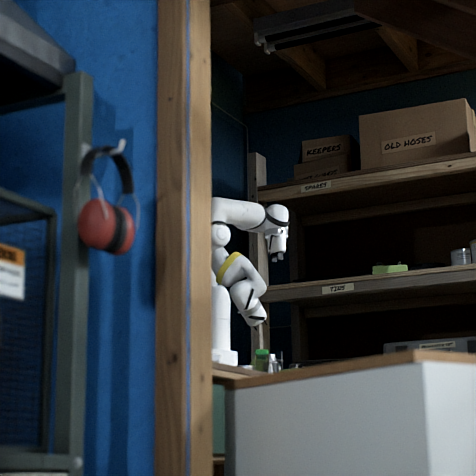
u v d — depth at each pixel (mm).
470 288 3584
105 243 1777
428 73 4064
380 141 3595
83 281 1822
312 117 4269
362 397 1712
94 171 2106
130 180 1901
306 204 3887
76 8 2233
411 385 1610
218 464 3330
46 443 1781
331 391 1789
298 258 3978
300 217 4054
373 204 3900
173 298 1923
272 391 1951
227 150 4236
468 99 3957
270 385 1961
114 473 1916
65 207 1852
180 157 1989
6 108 1994
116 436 1933
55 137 2177
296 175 3816
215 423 2577
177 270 1933
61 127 2176
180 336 1896
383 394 1666
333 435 1768
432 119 3531
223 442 2604
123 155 2079
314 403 1828
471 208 3774
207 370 1960
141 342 1955
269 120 4366
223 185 4158
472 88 3960
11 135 2239
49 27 2258
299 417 1863
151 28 2120
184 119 2012
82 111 1891
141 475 1888
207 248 2026
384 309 3804
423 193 3759
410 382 1613
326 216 4006
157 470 1855
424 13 2883
